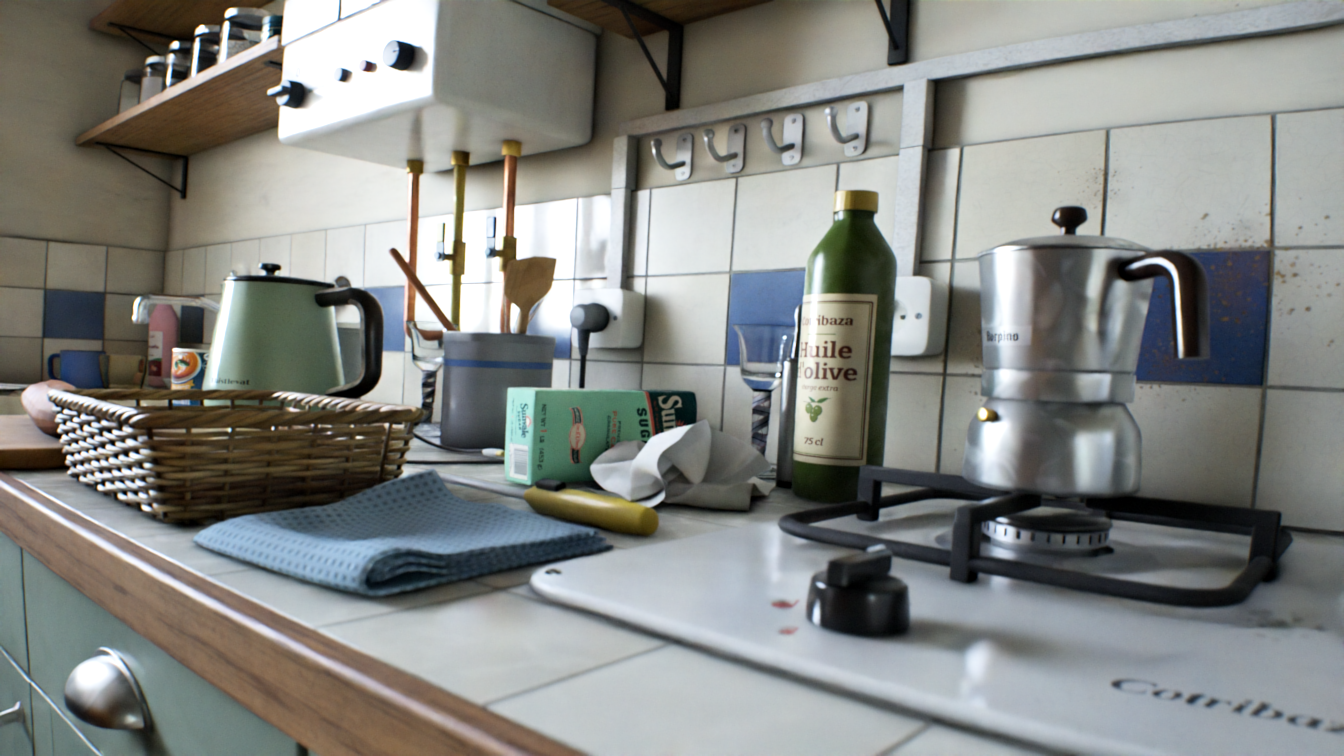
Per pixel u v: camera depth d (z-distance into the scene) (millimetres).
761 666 304
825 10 862
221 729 395
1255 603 374
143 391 678
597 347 1005
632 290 1017
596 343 1004
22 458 660
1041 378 453
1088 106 704
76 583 473
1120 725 239
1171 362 659
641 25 980
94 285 1820
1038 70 730
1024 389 458
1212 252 640
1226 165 632
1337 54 587
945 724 259
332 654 297
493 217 1040
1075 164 704
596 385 1056
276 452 519
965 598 376
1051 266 445
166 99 1417
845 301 652
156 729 453
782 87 894
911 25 804
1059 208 477
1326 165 588
